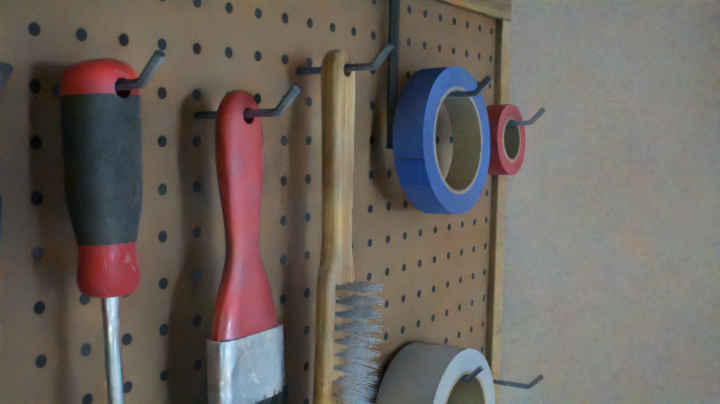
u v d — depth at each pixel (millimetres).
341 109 492
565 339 846
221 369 412
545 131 844
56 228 373
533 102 849
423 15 645
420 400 589
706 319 766
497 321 788
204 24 444
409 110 575
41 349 370
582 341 836
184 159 438
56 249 374
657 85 777
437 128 676
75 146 339
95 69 335
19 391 361
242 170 420
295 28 511
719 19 741
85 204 339
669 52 768
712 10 744
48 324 372
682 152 768
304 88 522
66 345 381
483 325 779
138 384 421
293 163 518
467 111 639
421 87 580
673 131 771
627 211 801
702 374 771
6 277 353
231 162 415
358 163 580
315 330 505
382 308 621
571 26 820
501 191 775
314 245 542
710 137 753
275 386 444
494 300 780
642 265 797
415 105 573
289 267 521
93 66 336
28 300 363
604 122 808
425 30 649
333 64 487
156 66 330
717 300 759
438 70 594
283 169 510
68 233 379
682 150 768
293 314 528
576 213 831
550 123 840
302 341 538
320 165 542
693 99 759
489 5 728
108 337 355
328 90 490
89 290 346
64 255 378
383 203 612
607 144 808
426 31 650
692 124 761
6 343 354
